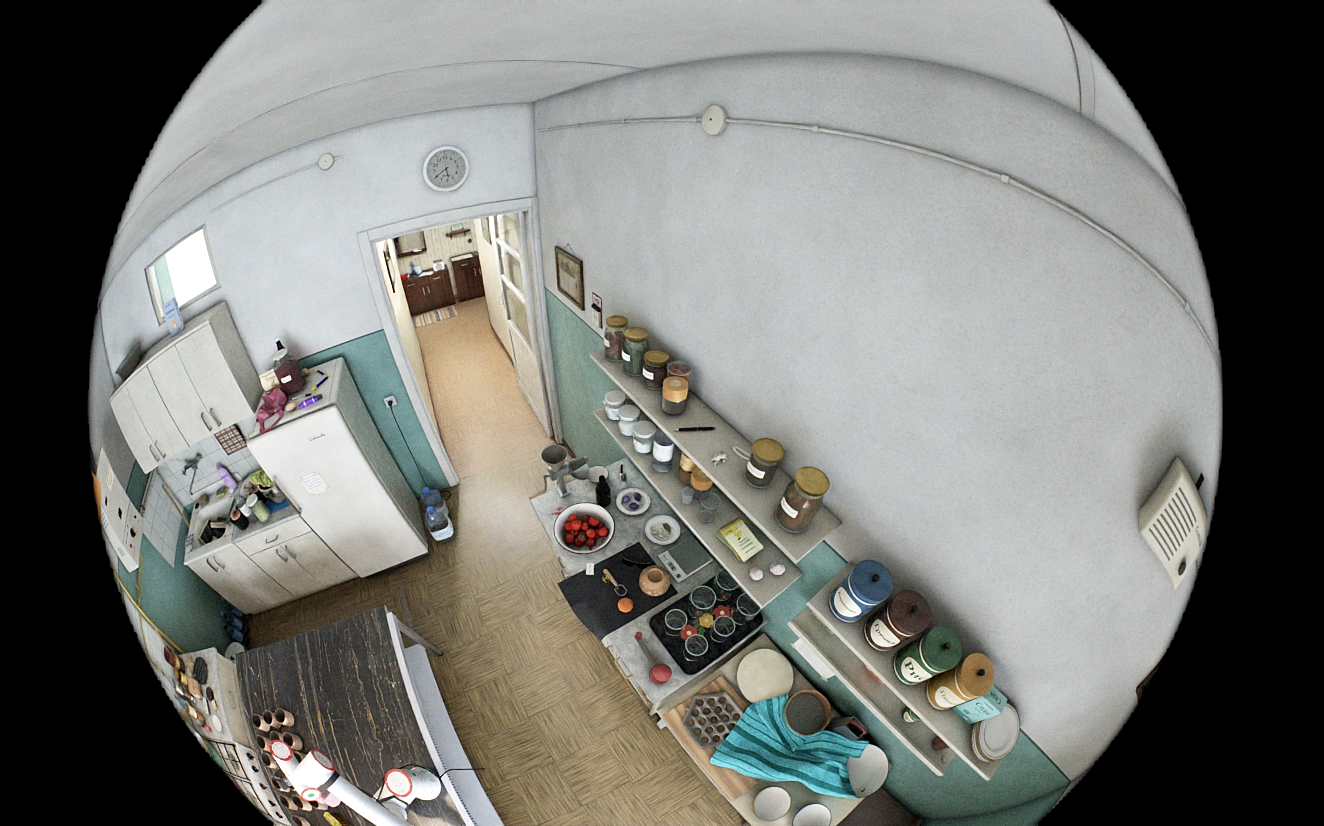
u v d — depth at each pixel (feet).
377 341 6.354
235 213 3.241
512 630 6.702
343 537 5.890
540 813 3.904
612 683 6.067
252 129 1.468
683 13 1.398
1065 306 1.200
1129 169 0.498
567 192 5.500
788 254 2.708
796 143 2.229
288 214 4.006
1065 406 1.331
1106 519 1.122
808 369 2.949
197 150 0.899
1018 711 1.585
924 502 2.342
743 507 3.228
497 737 4.947
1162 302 0.610
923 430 2.223
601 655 6.498
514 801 4.008
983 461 1.878
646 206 3.970
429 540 8.085
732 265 3.251
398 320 8.420
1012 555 1.759
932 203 1.663
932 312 1.929
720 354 3.835
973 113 1.189
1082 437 1.257
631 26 1.663
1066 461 1.369
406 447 8.016
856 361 2.538
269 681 2.865
